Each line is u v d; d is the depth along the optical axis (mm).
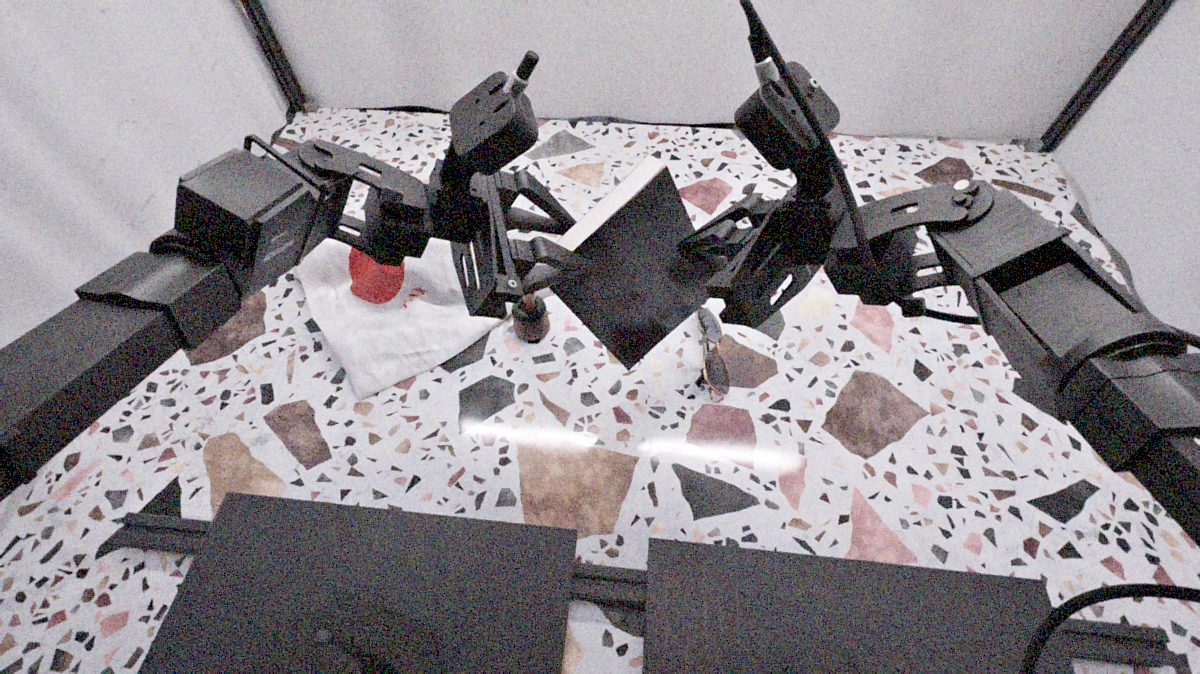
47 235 645
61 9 635
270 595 531
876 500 612
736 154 962
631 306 554
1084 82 864
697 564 542
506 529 564
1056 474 627
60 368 204
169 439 665
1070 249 243
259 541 560
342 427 672
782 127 306
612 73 959
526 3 866
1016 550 580
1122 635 508
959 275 283
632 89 972
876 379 700
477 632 511
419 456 649
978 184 284
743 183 918
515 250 396
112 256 717
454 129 339
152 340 229
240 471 641
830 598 523
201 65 835
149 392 703
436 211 381
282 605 526
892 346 729
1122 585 229
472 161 333
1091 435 211
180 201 251
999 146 965
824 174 332
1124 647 502
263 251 276
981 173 925
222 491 628
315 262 763
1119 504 606
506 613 519
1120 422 199
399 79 1015
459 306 761
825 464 637
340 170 332
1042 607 517
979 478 625
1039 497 612
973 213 279
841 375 704
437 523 568
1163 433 187
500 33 916
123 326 224
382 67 995
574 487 625
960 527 594
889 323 750
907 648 499
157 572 578
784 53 902
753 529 596
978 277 260
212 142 856
